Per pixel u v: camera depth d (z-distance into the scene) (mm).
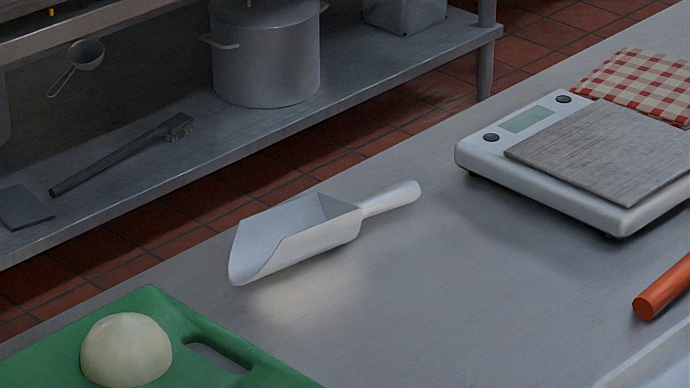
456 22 3732
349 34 3674
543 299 1462
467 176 1663
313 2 3346
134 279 1493
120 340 1323
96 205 2996
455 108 3779
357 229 1522
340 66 3524
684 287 1457
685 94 1796
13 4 2615
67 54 3484
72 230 2941
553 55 4036
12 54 2664
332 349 1394
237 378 1335
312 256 1518
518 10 4285
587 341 1405
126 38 3655
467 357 1384
